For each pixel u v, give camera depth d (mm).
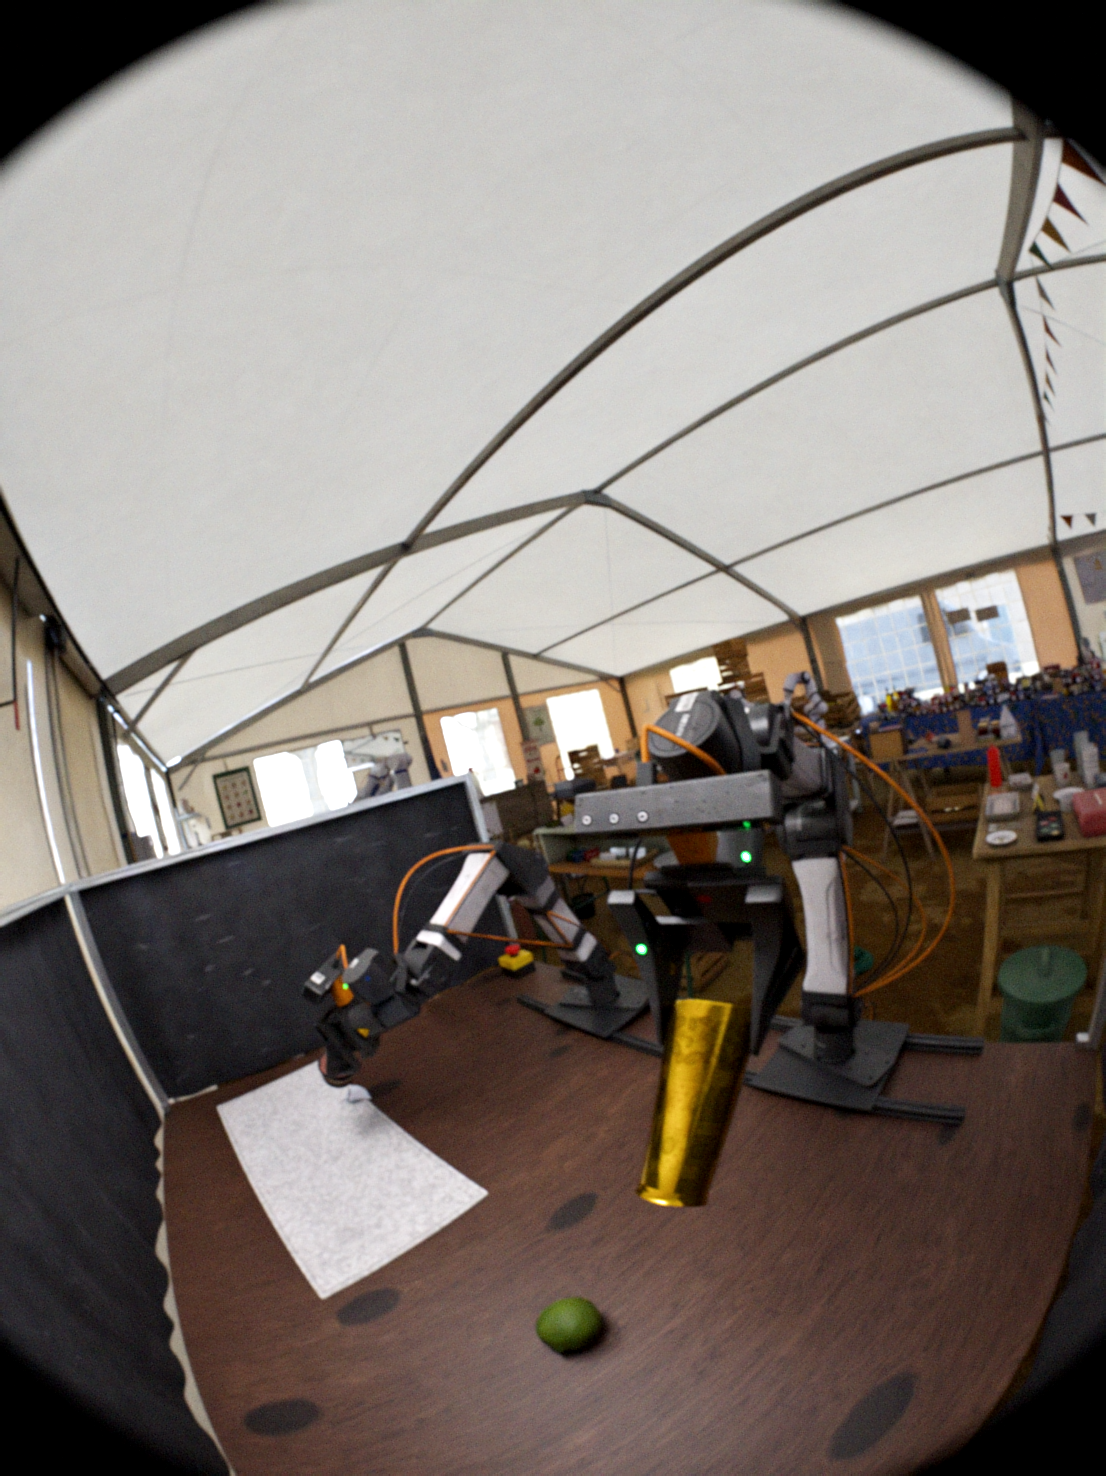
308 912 1090
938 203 594
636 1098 687
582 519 4784
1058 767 1291
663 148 529
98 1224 234
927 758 4065
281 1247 401
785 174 625
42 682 1035
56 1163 241
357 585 3490
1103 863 1563
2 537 571
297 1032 1016
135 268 348
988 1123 338
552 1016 988
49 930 566
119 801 1862
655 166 601
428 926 757
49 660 1090
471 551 4409
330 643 4631
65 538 893
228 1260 350
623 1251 387
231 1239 395
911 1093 467
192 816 3873
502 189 605
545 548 5329
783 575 5643
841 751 6299
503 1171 573
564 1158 582
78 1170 274
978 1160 296
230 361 778
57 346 370
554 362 1661
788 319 1760
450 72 214
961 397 2291
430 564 4087
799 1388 128
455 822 1381
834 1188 378
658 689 9217
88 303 340
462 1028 1052
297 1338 239
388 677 7056
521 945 3573
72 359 430
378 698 6927
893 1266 228
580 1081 770
